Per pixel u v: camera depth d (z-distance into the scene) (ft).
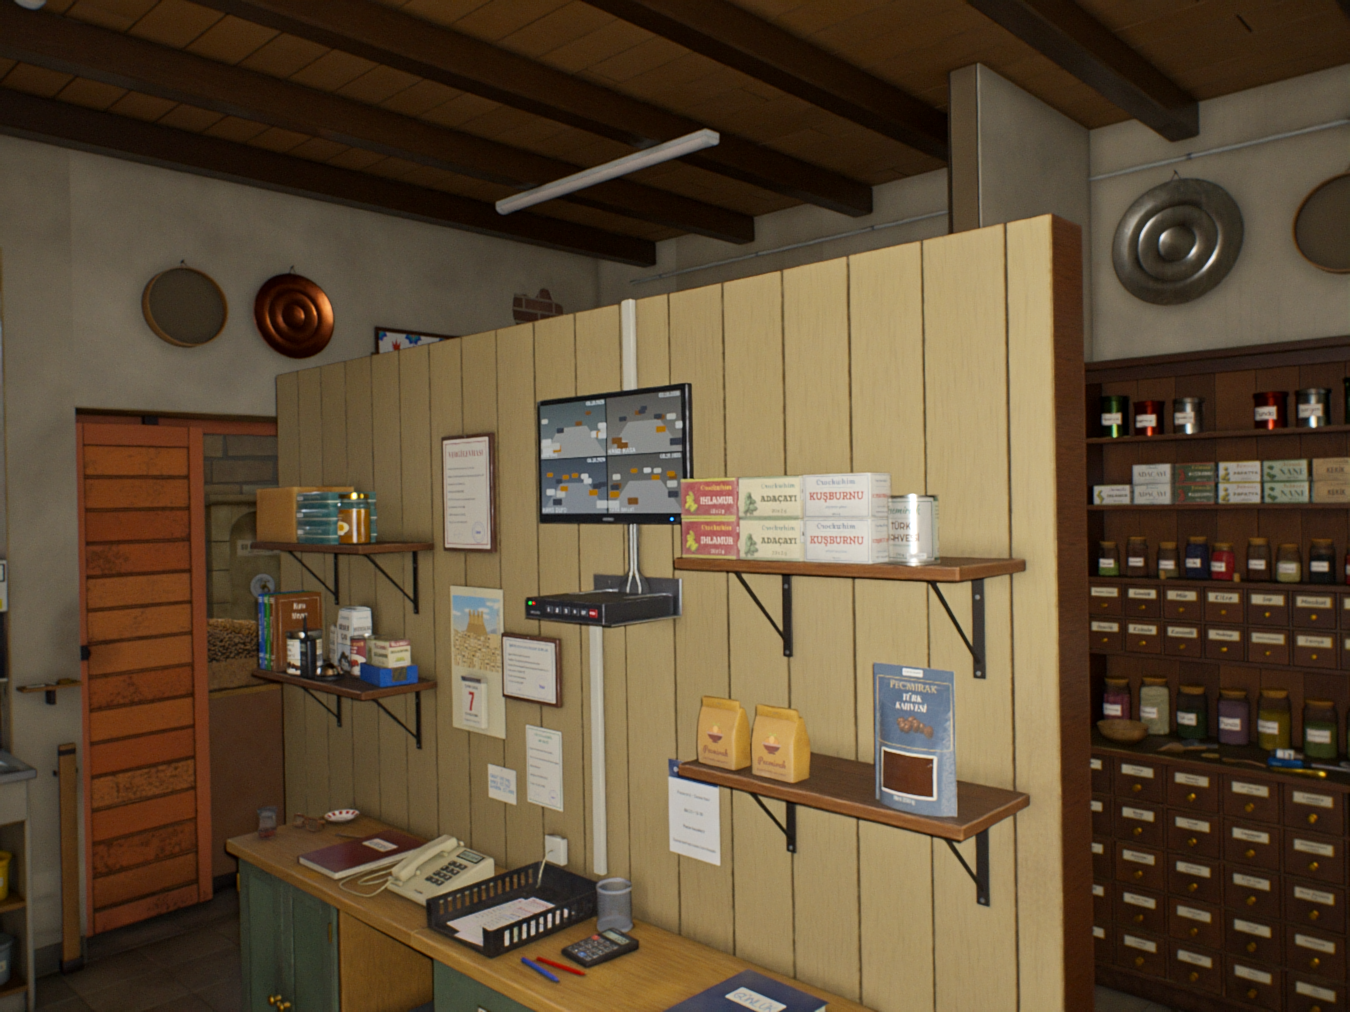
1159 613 12.682
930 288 6.150
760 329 7.044
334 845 9.589
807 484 5.867
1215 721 12.806
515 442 8.922
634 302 7.863
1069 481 5.791
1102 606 13.092
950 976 6.137
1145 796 12.058
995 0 9.199
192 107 12.424
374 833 10.143
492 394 9.136
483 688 9.215
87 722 14.325
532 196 14.515
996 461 5.880
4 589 12.952
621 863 8.094
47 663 13.461
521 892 8.485
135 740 14.834
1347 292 11.813
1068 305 5.803
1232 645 12.123
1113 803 12.317
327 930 8.847
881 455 6.402
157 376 14.482
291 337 15.886
